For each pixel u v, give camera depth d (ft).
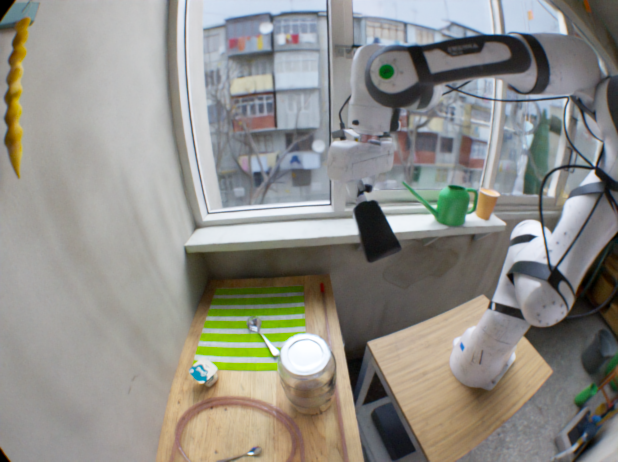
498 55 0.581
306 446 1.197
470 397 1.286
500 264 3.348
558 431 1.581
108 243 1.113
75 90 0.632
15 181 0.359
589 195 0.600
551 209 2.909
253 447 1.151
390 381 1.547
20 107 0.234
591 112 0.469
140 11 0.887
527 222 1.152
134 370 1.125
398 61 0.810
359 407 2.700
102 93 0.878
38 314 0.471
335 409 1.459
